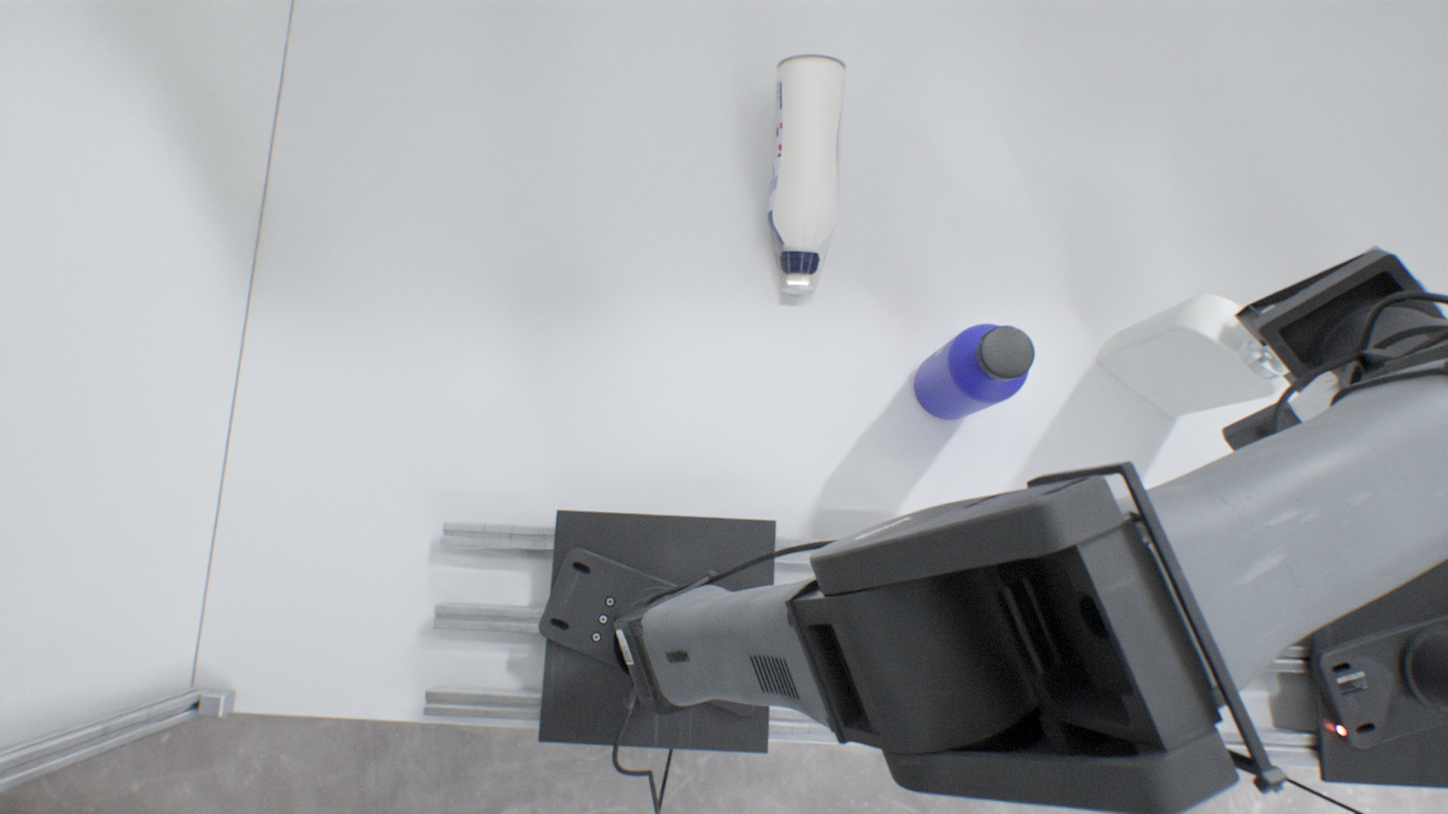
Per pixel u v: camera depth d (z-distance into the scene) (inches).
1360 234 27.33
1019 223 27.44
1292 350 17.69
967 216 27.48
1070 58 28.43
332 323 26.95
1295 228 27.37
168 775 52.95
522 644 25.23
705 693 16.24
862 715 11.48
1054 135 27.96
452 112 28.18
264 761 53.07
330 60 28.52
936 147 27.90
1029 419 26.33
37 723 19.41
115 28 20.82
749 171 27.78
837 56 28.47
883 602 10.02
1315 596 8.61
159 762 53.09
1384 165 27.73
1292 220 27.42
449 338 26.85
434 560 25.67
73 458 20.12
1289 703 24.86
